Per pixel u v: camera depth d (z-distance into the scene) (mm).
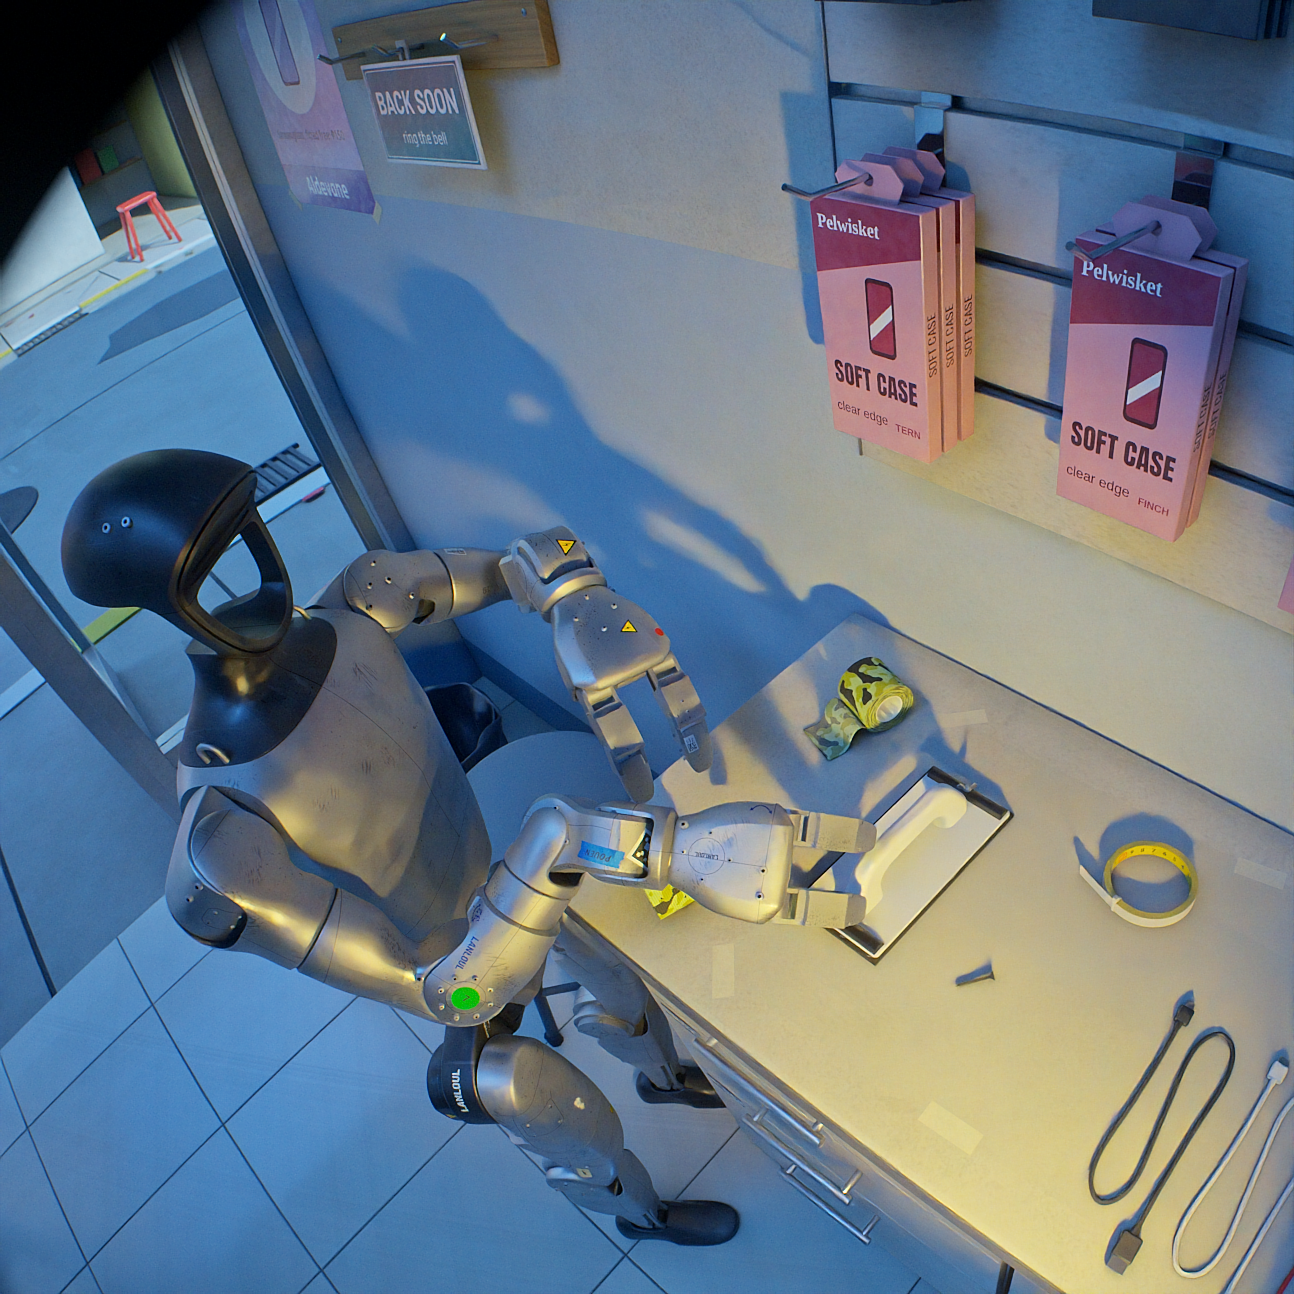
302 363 1488
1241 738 772
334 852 605
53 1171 1388
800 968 729
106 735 1543
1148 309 489
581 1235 1396
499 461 1323
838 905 665
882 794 839
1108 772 852
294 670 589
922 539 856
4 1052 1536
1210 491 608
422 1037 1611
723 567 1118
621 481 1132
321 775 587
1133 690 817
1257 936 741
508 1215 1412
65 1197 1359
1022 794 837
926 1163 632
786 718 900
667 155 707
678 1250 1386
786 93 599
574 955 1059
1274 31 361
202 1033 1597
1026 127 503
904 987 718
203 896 505
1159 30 417
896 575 917
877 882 744
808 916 649
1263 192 450
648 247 803
